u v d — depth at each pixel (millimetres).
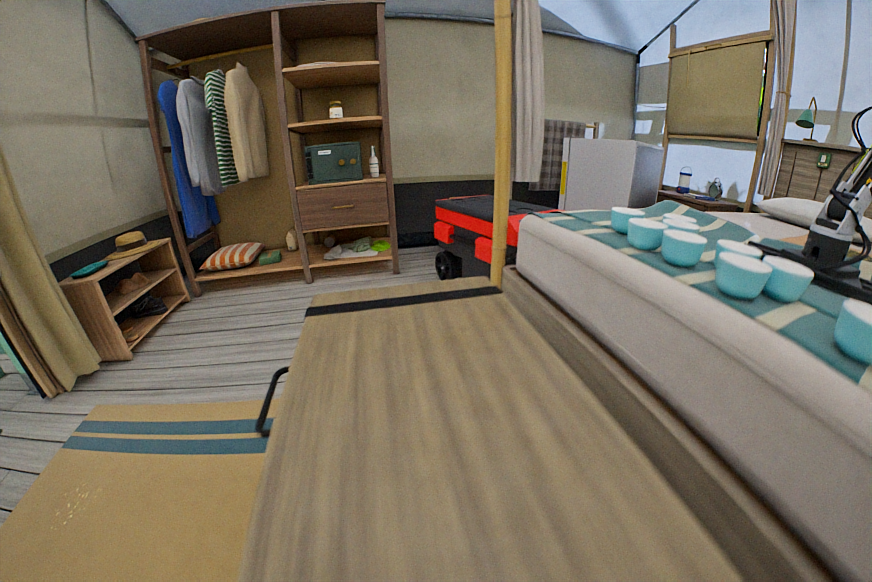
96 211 1185
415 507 250
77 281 892
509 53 769
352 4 1248
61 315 768
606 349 623
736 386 305
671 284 441
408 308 614
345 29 1558
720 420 326
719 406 330
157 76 1522
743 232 712
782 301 337
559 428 325
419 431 336
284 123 1439
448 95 2024
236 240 2081
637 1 1523
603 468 267
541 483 263
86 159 1085
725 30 1278
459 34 1840
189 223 1527
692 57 1544
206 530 512
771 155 1132
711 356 348
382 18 1304
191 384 985
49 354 710
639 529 201
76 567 336
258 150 1701
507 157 905
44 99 767
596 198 1514
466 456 302
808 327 269
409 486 271
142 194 1585
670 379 426
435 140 2148
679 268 484
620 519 214
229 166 1569
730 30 1244
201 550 466
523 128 878
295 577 184
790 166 1097
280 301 1636
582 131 2056
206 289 1829
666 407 448
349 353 480
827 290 355
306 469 285
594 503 234
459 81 1996
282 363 1129
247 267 1817
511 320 556
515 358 454
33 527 365
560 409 352
